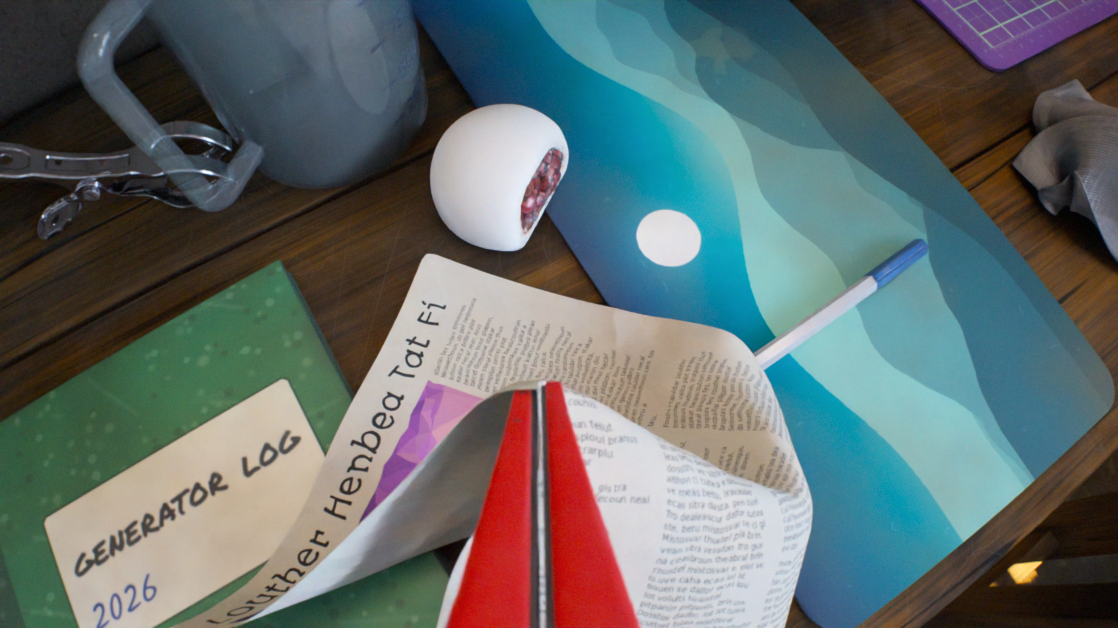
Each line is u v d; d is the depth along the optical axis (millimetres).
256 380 277
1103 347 301
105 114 356
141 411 271
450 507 193
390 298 310
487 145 288
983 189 337
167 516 254
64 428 267
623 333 297
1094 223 311
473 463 182
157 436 267
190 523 253
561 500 113
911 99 361
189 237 323
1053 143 328
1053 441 278
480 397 286
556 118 346
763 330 299
